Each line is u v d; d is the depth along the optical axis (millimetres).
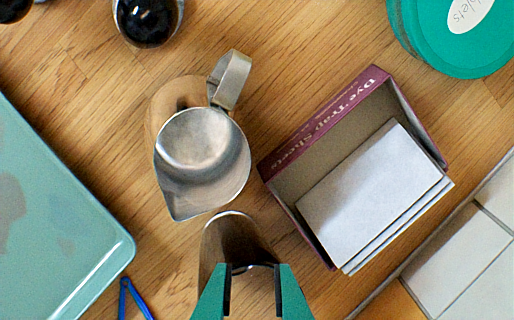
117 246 653
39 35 614
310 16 673
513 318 561
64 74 625
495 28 652
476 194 735
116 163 648
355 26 685
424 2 632
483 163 739
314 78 683
